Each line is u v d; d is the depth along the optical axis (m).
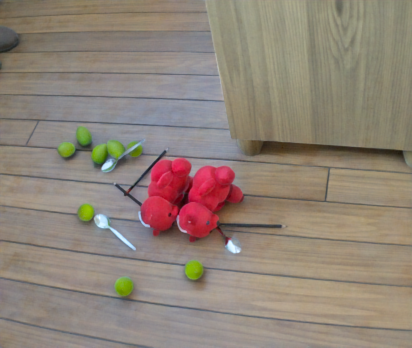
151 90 1.665
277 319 1.175
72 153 1.534
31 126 1.653
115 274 1.300
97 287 1.285
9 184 1.524
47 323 1.244
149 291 1.260
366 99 1.216
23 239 1.401
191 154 1.489
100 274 1.306
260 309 1.192
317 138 1.337
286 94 1.259
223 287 1.239
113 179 1.477
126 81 1.707
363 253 1.234
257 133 1.369
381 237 1.251
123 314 1.233
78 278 1.307
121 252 1.335
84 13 1.979
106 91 1.694
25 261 1.358
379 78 1.165
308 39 1.137
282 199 1.359
